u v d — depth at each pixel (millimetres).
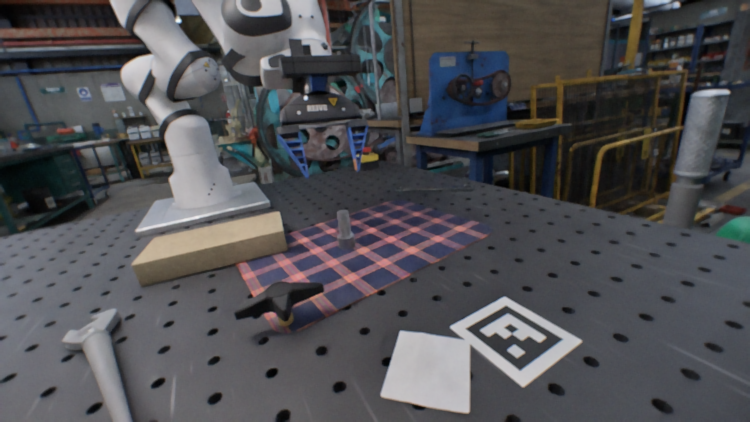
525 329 305
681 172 748
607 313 314
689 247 416
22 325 397
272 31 489
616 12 15070
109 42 7067
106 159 7140
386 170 1093
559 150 1589
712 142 699
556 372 256
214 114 8539
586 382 244
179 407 260
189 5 2943
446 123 1438
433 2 1463
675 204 774
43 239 737
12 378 316
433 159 4382
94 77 7200
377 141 3640
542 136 1275
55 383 297
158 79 703
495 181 2459
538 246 463
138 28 652
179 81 696
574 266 402
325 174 1134
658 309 312
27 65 6789
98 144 5525
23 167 3332
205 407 257
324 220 666
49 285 504
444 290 382
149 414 256
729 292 323
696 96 694
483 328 313
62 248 663
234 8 463
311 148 3310
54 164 3445
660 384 235
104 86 7323
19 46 6654
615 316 309
